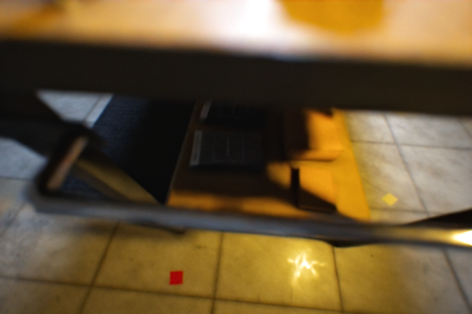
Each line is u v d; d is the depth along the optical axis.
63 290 0.750
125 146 1.123
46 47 0.075
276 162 0.817
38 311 0.715
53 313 0.712
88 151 0.268
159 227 0.882
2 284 0.759
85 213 0.136
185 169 0.794
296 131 0.783
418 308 0.732
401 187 1.005
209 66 0.077
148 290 0.753
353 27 0.076
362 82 0.077
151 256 0.818
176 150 1.112
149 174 1.025
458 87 0.076
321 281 0.776
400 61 0.069
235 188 0.750
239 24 0.076
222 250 0.833
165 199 0.955
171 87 0.088
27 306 0.722
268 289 0.759
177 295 0.746
